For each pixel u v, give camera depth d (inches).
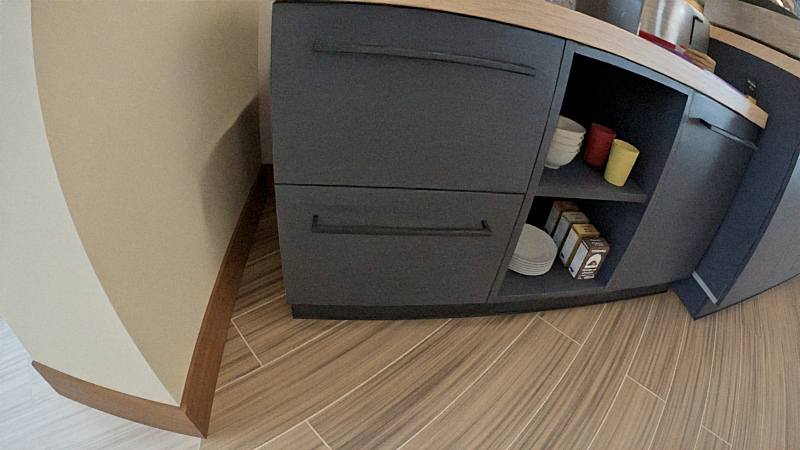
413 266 26.07
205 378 21.82
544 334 31.74
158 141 16.70
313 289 26.49
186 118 20.24
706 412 21.30
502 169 22.20
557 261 33.74
